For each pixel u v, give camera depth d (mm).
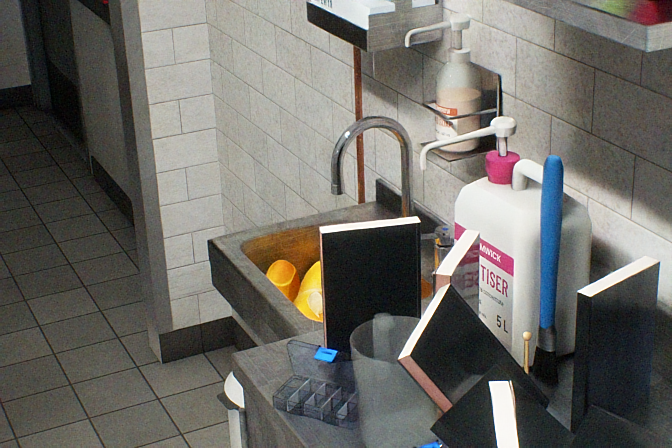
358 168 2442
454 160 1945
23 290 4009
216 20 3138
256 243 2295
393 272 1696
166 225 3376
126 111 3269
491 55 1945
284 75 2785
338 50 2482
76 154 5191
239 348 3574
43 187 4852
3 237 4413
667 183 1609
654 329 1574
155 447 3142
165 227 3377
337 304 1700
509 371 1516
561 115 1801
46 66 5688
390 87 2300
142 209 3340
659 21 1084
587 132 1750
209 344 3581
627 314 1518
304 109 2718
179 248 3421
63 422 3267
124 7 3094
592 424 1431
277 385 1687
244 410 1804
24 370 3529
